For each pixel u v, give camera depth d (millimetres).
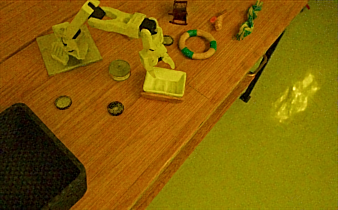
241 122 1726
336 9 2389
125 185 692
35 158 702
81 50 819
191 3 1068
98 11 685
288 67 1992
